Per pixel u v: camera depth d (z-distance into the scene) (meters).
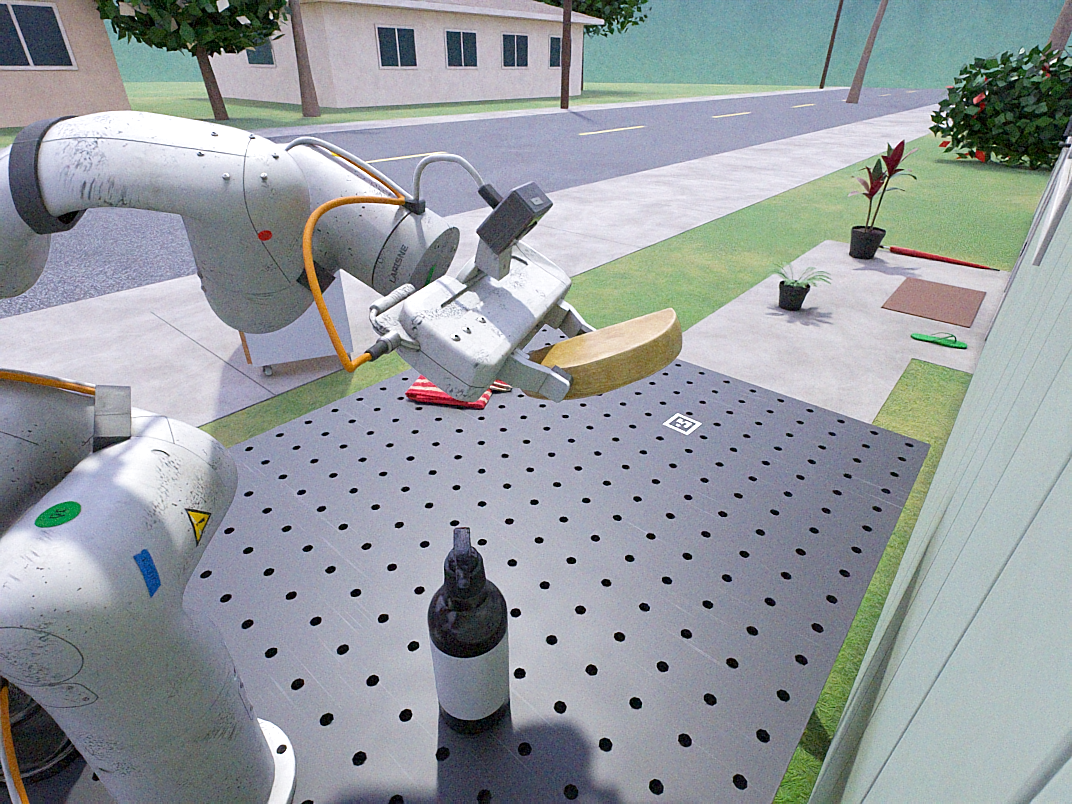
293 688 0.563
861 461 0.882
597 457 0.883
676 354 0.425
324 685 0.557
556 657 0.586
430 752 0.504
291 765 0.484
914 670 0.477
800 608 0.642
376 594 0.653
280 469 0.849
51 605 0.282
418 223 0.407
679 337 0.429
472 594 0.449
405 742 0.512
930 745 0.304
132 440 0.373
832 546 0.725
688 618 0.629
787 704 0.546
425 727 0.523
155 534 0.331
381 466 0.858
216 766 0.398
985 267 4.030
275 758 0.489
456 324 0.362
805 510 0.783
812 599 0.653
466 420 0.970
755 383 2.560
